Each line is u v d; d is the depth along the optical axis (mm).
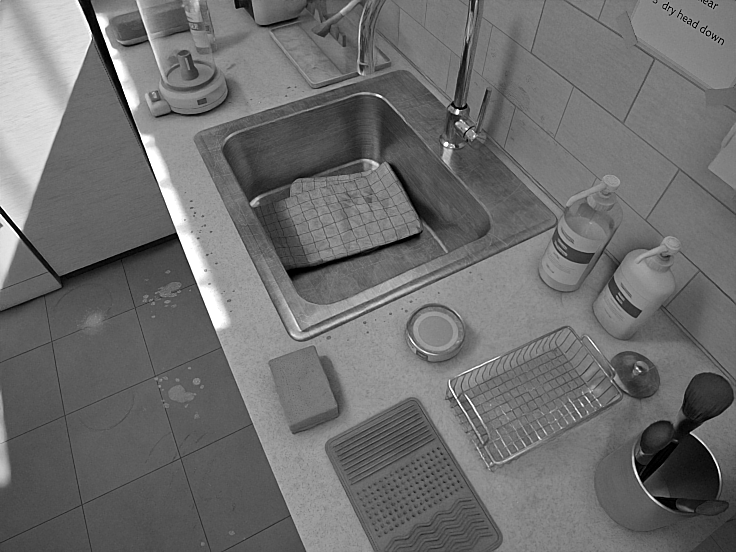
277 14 1174
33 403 1549
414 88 1040
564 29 690
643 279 603
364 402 638
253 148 997
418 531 545
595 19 637
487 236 801
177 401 1562
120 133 1471
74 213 1592
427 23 987
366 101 1044
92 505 1374
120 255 1881
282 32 1172
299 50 1124
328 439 610
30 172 1417
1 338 1686
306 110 997
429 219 1026
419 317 691
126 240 1780
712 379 458
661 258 584
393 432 609
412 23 1036
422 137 946
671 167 623
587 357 677
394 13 1084
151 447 1475
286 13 1183
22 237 1586
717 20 500
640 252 619
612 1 604
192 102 956
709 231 608
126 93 1033
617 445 605
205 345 1681
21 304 1770
